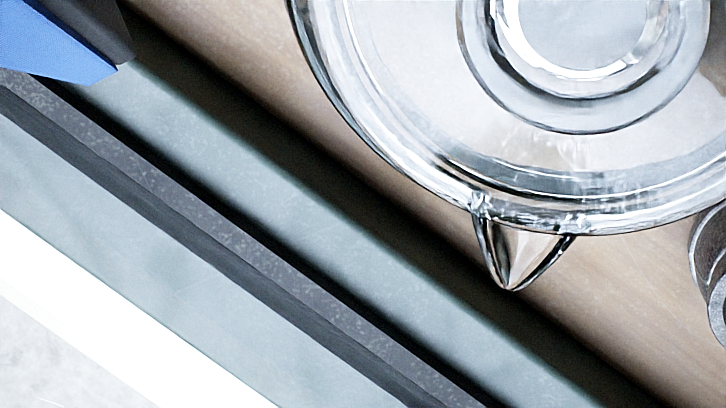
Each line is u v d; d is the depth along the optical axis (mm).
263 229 570
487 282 595
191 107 556
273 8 566
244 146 559
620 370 606
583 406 584
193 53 576
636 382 607
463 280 585
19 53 130
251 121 571
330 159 588
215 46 573
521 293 598
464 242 592
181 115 557
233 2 566
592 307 597
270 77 576
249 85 578
